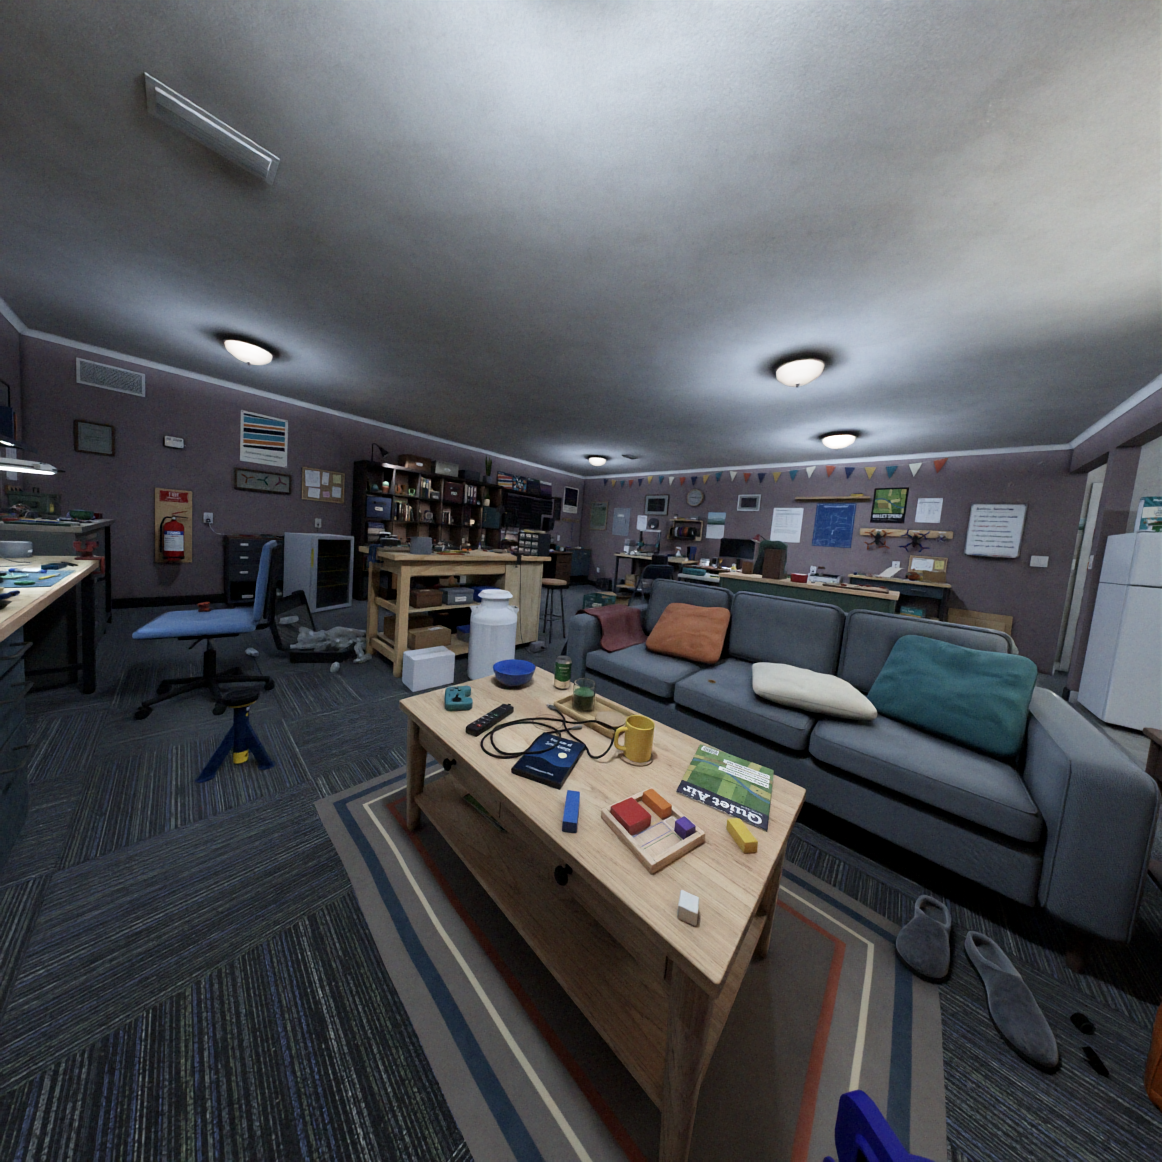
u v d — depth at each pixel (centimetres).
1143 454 285.4
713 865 69.9
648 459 604.0
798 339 231.9
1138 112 106.1
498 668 148.8
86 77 118.6
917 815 116.3
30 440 312.5
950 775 112.2
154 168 149.0
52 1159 58.7
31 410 311.3
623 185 140.3
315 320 255.5
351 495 493.9
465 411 429.9
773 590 226.3
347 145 133.6
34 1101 64.2
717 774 97.2
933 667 144.4
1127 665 255.3
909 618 165.7
